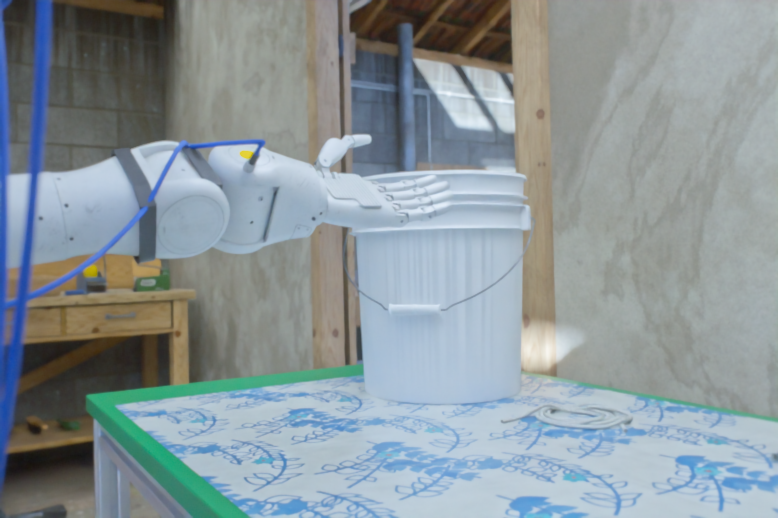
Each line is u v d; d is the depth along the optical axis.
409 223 1.106
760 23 1.169
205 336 3.483
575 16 1.499
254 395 1.207
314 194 0.744
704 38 1.253
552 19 1.554
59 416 3.688
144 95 3.954
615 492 0.684
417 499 0.677
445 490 0.701
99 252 0.576
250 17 2.968
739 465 0.760
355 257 4.654
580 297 1.497
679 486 0.697
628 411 1.026
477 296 1.103
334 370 1.457
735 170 1.208
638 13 1.368
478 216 1.101
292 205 0.737
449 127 5.093
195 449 0.873
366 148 4.718
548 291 1.548
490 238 1.110
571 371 1.520
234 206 0.709
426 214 0.819
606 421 0.941
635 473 0.741
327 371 1.447
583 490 0.692
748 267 1.192
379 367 1.155
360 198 0.786
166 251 0.674
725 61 1.221
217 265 3.331
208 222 0.680
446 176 1.091
